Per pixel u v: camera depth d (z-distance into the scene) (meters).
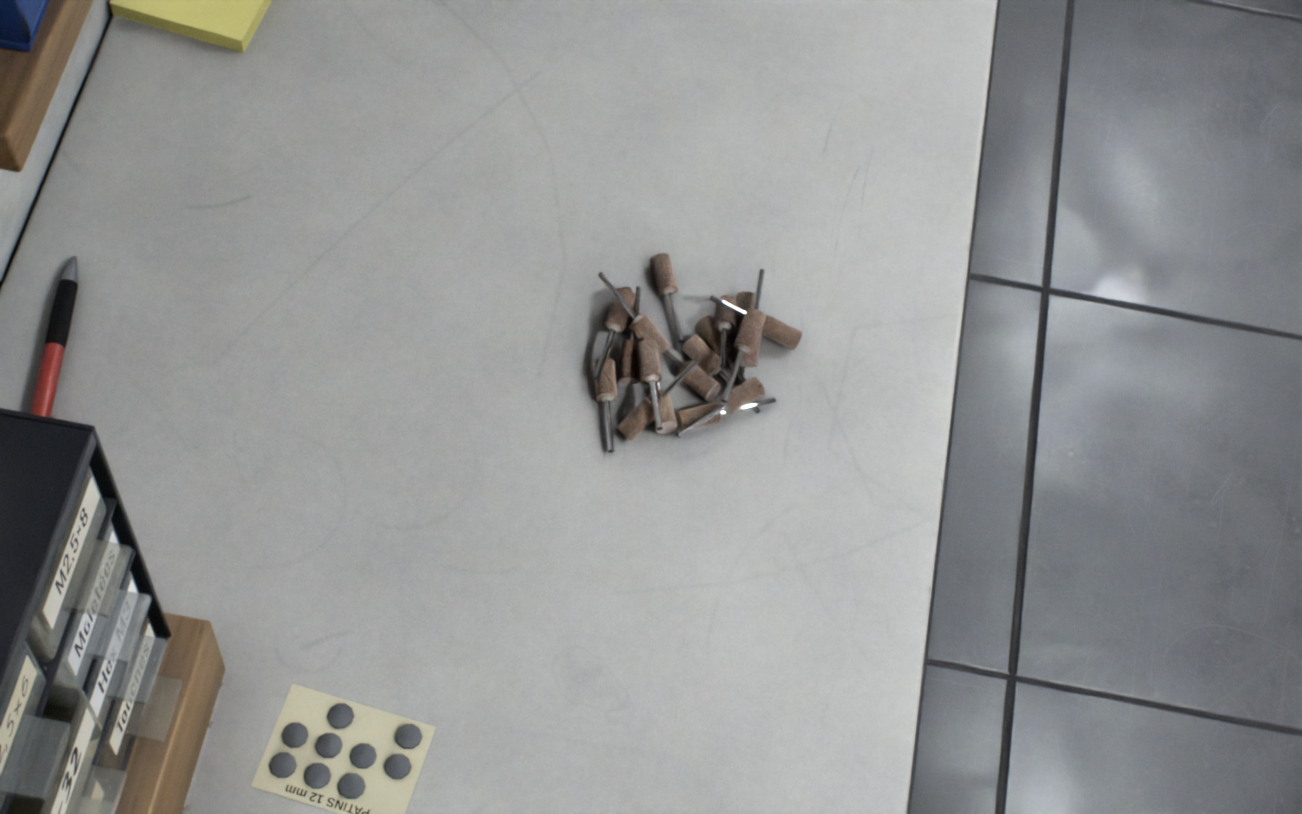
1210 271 2.093
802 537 0.921
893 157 1.036
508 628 0.888
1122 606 1.889
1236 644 1.878
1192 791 1.801
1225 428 1.997
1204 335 2.052
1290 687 1.860
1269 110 2.209
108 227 0.979
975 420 1.981
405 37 1.053
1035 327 2.042
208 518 0.904
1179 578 1.909
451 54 1.049
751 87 1.052
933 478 0.942
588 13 1.070
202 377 0.941
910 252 1.006
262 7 1.048
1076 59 2.226
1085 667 1.855
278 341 0.954
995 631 1.867
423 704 0.867
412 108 1.030
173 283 0.966
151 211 0.986
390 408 0.940
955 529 1.918
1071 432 1.982
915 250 1.007
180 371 0.942
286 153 1.010
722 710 0.876
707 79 1.053
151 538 0.897
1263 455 1.985
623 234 0.999
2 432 0.653
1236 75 2.231
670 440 0.942
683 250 0.997
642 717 0.871
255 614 0.883
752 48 1.066
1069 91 2.202
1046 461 1.963
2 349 0.941
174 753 0.800
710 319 0.966
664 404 0.939
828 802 0.858
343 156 1.011
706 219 1.008
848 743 0.872
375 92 1.033
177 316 0.957
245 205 0.992
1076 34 2.245
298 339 0.955
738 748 0.867
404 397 0.943
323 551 0.900
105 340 0.947
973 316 2.043
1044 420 1.987
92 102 1.017
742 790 0.858
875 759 0.869
